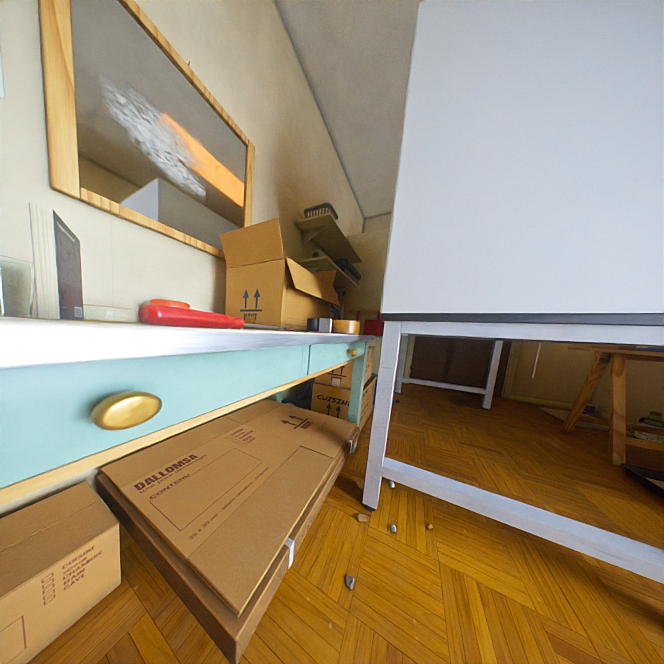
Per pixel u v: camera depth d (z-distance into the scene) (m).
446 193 0.422
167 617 0.339
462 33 0.394
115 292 0.483
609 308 0.326
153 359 0.140
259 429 0.698
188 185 0.587
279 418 0.799
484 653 0.318
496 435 1.060
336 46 0.908
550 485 0.706
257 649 0.310
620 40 0.306
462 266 0.416
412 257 0.460
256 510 0.386
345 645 0.319
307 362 0.357
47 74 0.353
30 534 0.337
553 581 0.420
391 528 0.508
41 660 0.290
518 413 1.407
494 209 0.387
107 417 0.102
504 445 0.962
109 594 0.364
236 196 0.735
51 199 0.385
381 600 0.375
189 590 0.287
